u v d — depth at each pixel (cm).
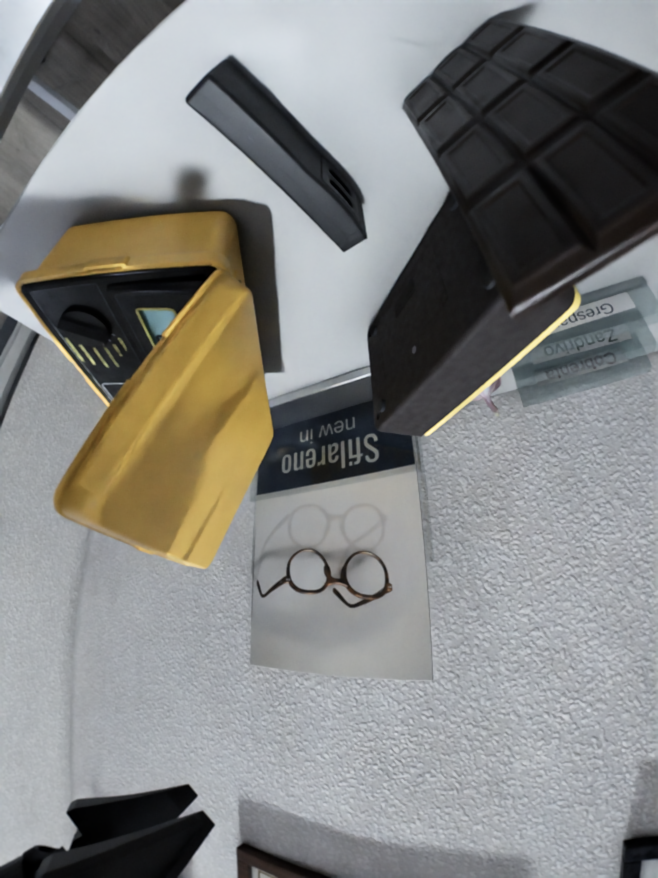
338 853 28.6
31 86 50.0
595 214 6.0
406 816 28.1
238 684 45.9
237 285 17.8
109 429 13.5
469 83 10.9
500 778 25.9
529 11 10.0
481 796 25.8
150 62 12.7
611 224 5.7
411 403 24.4
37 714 56.4
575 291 15.7
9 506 67.5
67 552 77.5
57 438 82.6
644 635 25.1
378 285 28.3
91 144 16.3
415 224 23.0
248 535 55.8
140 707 53.1
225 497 27.0
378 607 32.6
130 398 14.2
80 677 65.4
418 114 13.5
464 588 36.9
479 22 11.1
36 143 71.7
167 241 19.7
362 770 32.9
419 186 20.3
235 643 49.0
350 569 35.7
